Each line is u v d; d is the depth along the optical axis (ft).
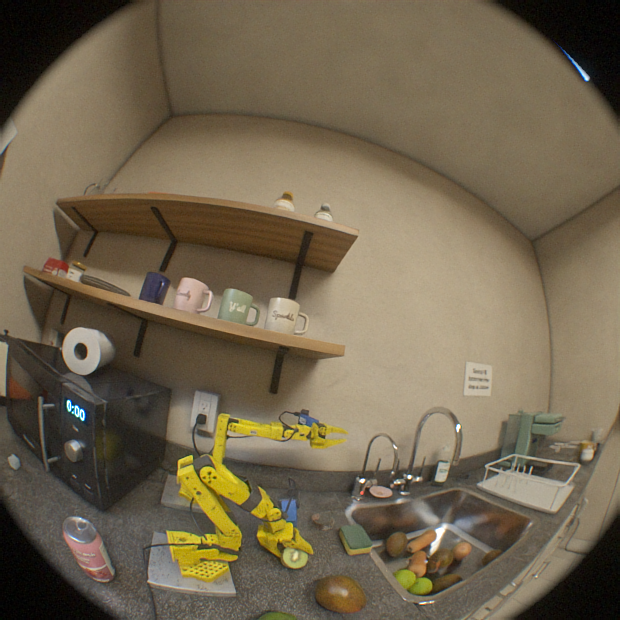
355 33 1.276
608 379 1.438
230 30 1.139
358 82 2.271
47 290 1.551
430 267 2.961
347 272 2.636
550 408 3.021
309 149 3.115
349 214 2.876
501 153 2.565
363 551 0.902
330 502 1.681
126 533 0.494
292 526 0.888
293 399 2.167
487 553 0.708
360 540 0.989
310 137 3.226
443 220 3.341
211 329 1.422
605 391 1.443
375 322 2.554
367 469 2.111
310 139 3.207
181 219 1.846
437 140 3.018
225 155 2.765
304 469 1.982
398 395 2.398
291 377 2.218
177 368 1.990
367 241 2.818
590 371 2.066
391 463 2.176
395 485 1.865
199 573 0.435
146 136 2.542
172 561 0.459
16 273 0.853
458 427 1.558
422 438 2.324
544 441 2.686
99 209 1.560
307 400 2.192
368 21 0.983
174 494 1.129
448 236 3.255
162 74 1.683
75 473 0.533
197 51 1.432
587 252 2.328
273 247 2.226
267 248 2.263
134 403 1.158
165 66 1.527
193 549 0.536
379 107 2.706
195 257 2.303
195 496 0.642
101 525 0.410
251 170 2.765
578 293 2.729
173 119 2.848
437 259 3.039
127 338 1.918
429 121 2.668
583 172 1.374
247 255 2.435
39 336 1.435
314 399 2.209
